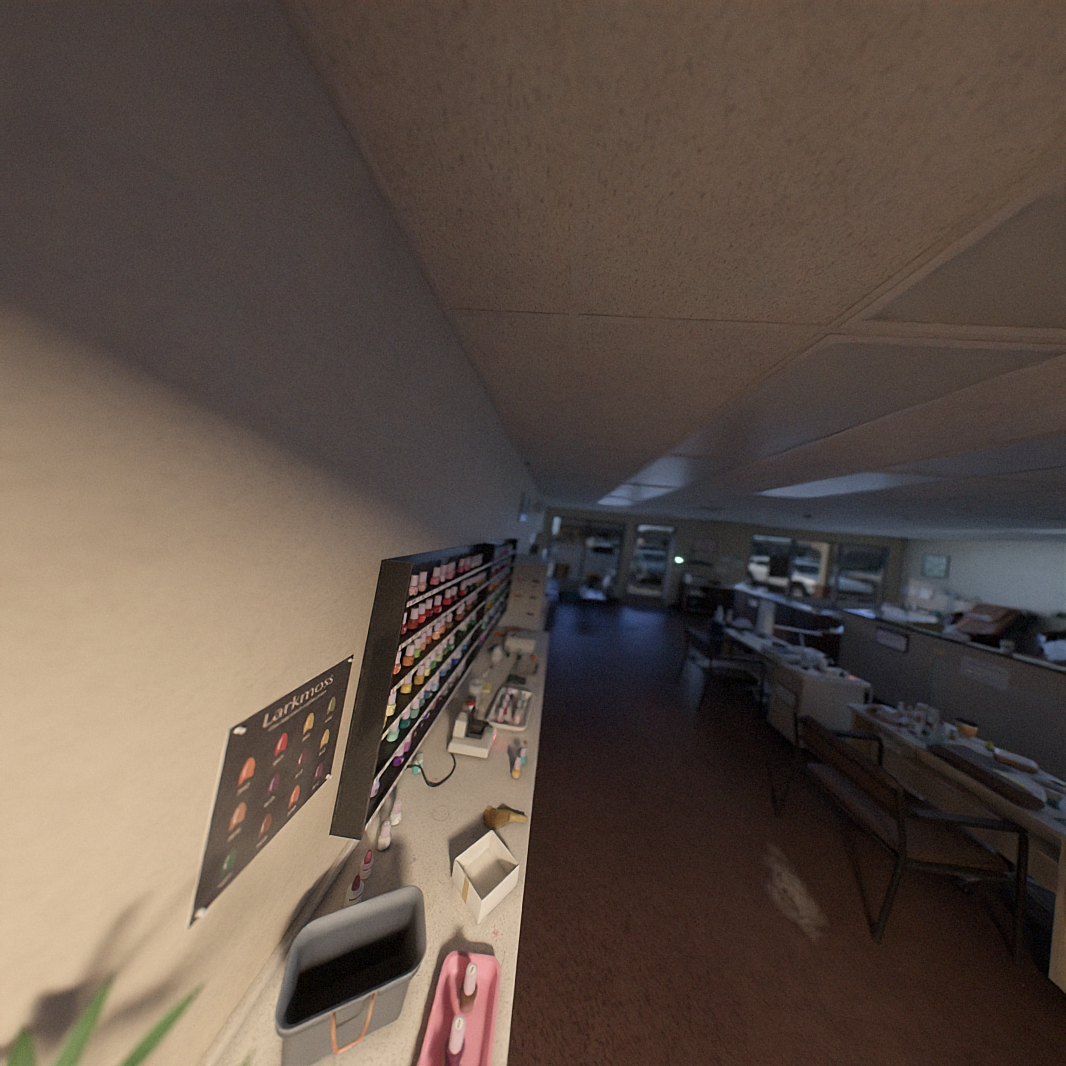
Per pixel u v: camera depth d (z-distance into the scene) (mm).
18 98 199
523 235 573
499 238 583
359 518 605
